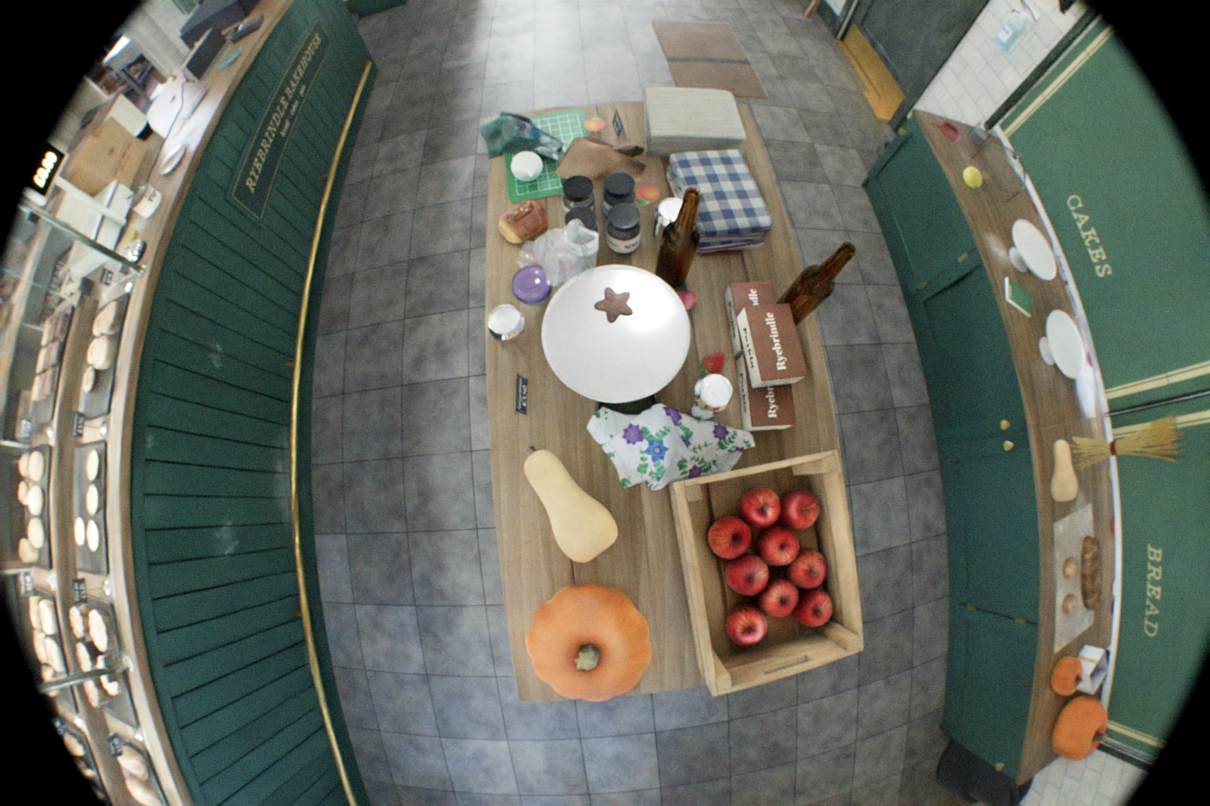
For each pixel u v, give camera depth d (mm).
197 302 915
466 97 1850
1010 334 1057
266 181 1167
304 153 1386
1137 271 717
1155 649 609
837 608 662
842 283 1681
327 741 1193
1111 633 868
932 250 1392
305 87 1268
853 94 1916
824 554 703
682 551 691
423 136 1801
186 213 808
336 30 1374
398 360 1601
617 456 756
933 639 1432
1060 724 778
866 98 1916
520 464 767
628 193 754
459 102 1843
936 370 1494
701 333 810
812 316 821
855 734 1367
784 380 704
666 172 874
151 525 706
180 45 1533
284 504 1322
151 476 729
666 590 734
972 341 1266
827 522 686
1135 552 786
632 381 701
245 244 1116
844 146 1827
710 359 764
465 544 1492
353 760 1296
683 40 1944
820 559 671
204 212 889
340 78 1535
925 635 1436
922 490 1539
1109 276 844
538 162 807
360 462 1534
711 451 759
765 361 689
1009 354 1083
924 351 1592
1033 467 1001
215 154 877
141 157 769
